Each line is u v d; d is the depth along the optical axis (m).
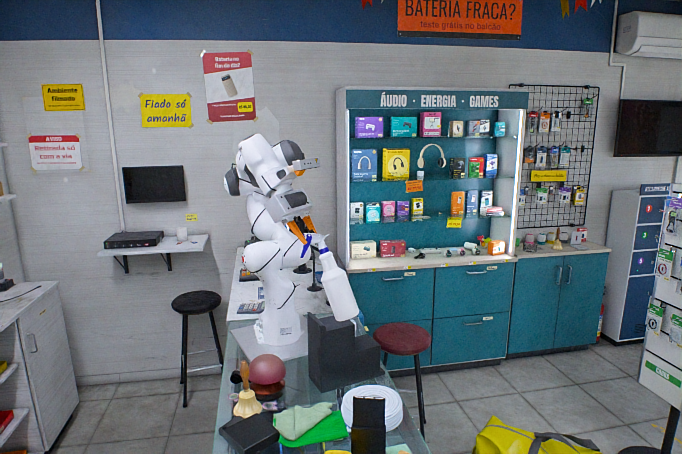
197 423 2.662
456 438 2.514
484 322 3.105
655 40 3.019
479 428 2.594
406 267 2.883
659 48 3.054
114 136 2.726
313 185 3.024
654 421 2.602
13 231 2.712
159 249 2.611
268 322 1.636
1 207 2.592
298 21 2.764
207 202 2.923
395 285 2.912
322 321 1.373
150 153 2.788
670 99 3.371
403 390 2.592
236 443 1.085
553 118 3.197
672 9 3.200
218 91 2.773
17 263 2.739
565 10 2.908
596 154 3.362
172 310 3.048
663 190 3.214
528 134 3.222
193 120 2.789
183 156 2.828
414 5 2.864
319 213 3.077
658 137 3.332
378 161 3.054
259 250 1.548
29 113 2.607
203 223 2.950
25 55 2.531
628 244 3.320
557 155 3.281
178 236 2.785
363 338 1.464
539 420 2.651
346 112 2.625
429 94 2.670
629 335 3.479
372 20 2.842
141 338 3.055
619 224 3.398
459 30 2.954
